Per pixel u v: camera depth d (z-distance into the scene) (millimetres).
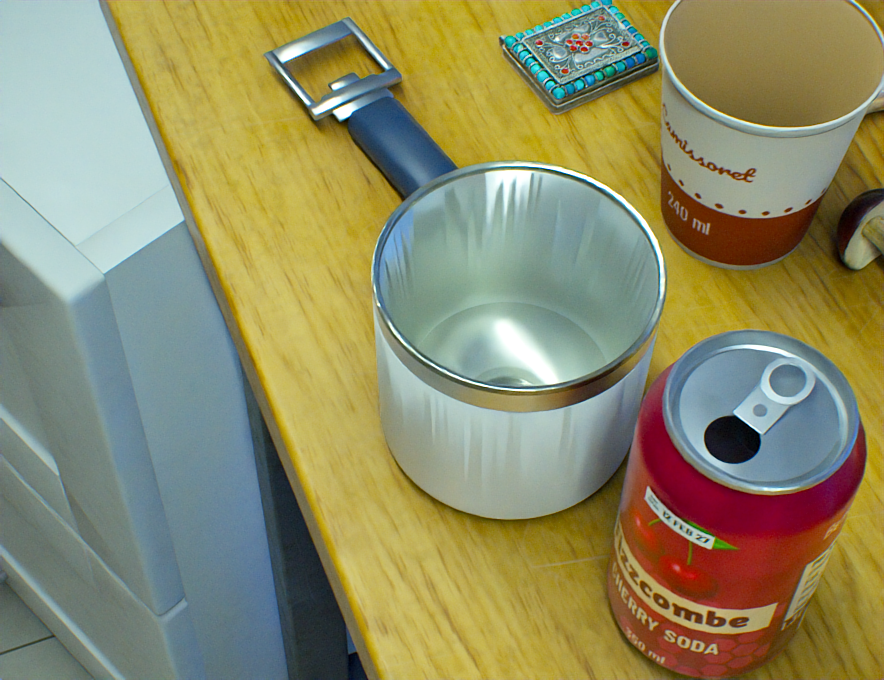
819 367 475
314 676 1221
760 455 457
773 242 629
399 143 661
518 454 535
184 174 669
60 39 976
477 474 549
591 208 560
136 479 1029
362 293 635
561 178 557
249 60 707
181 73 701
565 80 688
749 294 638
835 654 552
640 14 727
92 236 890
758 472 454
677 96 584
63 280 873
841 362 620
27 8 990
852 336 627
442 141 681
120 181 913
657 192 667
